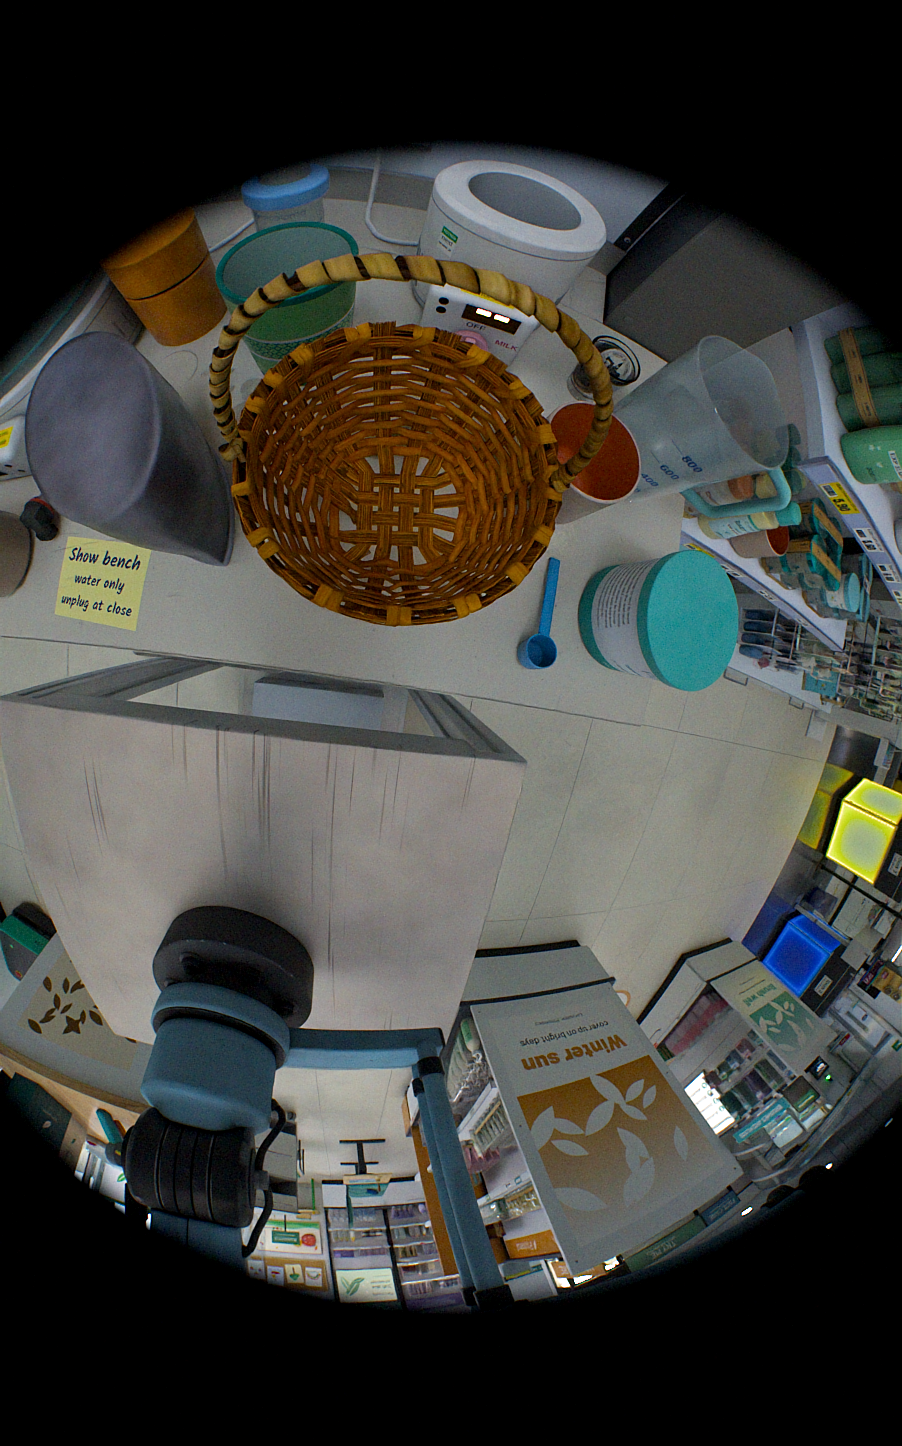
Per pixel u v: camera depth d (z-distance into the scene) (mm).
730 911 2172
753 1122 1171
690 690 247
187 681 1027
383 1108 1989
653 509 304
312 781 268
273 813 267
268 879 281
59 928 239
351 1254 1586
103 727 216
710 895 2002
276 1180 1234
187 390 185
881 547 221
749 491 313
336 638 277
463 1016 1268
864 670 918
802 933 2400
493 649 307
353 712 936
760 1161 1529
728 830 1847
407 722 1235
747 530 393
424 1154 1403
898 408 101
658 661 234
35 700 198
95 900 245
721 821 1800
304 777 266
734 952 2106
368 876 300
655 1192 468
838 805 2290
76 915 242
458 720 410
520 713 1319
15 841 937
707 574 226
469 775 296
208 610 246
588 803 1502
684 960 2103
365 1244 1840
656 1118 741
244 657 263
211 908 271
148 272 77
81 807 224
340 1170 2495
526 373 243
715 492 341
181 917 261
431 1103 205
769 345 212
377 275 50
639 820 1609
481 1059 1162
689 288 150
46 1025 487
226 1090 147
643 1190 485
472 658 305
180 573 232
